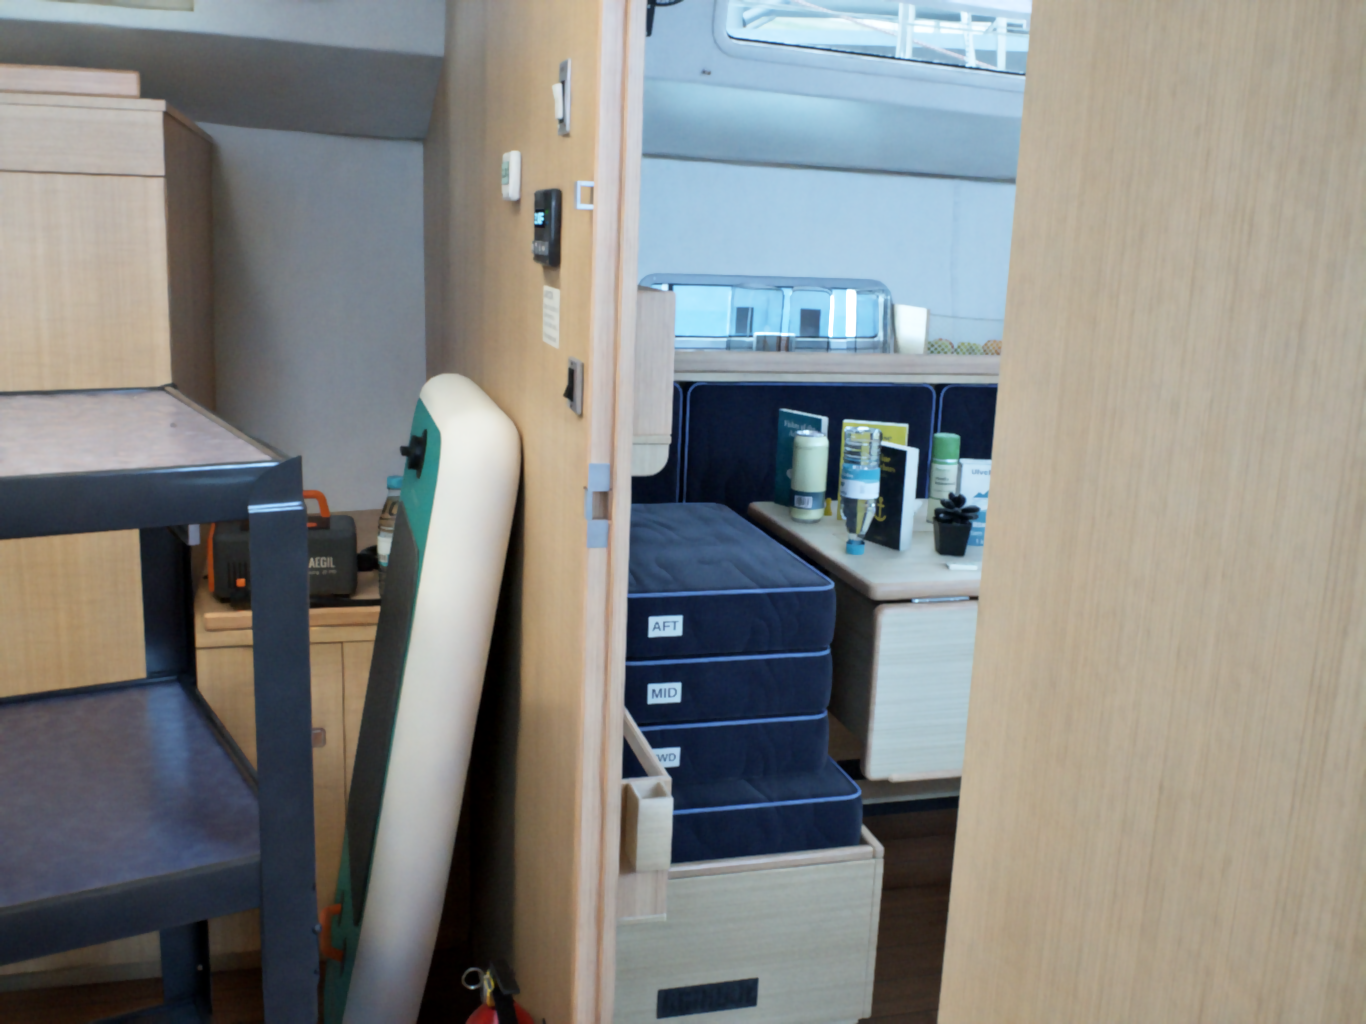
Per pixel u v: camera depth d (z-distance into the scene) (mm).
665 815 1410
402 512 1902
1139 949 311
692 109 2815
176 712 1588
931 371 3138
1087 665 341
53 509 1063
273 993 1251
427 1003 2144
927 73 2814
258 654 1177
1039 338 374
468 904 2270
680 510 2413
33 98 1817
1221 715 277
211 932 2158
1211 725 281
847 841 1992
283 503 1163
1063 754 355
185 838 1268
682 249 3254
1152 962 304
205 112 2705
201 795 1364
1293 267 252
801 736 2012
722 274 3294
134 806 1332
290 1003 1265
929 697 2070
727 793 1965
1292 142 253
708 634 1917
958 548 2233
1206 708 283
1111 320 329
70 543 1965
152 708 1597
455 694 1607
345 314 2928
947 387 3194
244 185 2815
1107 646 330
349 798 2061
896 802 2919
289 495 1165
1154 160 308
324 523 2254
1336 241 239
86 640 2002
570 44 1284
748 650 1945
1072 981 347
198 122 2753
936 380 3146
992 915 404
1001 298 3559
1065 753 354
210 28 2341
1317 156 245
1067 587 354
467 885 2262
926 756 2093
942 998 448
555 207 1339
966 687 2084
